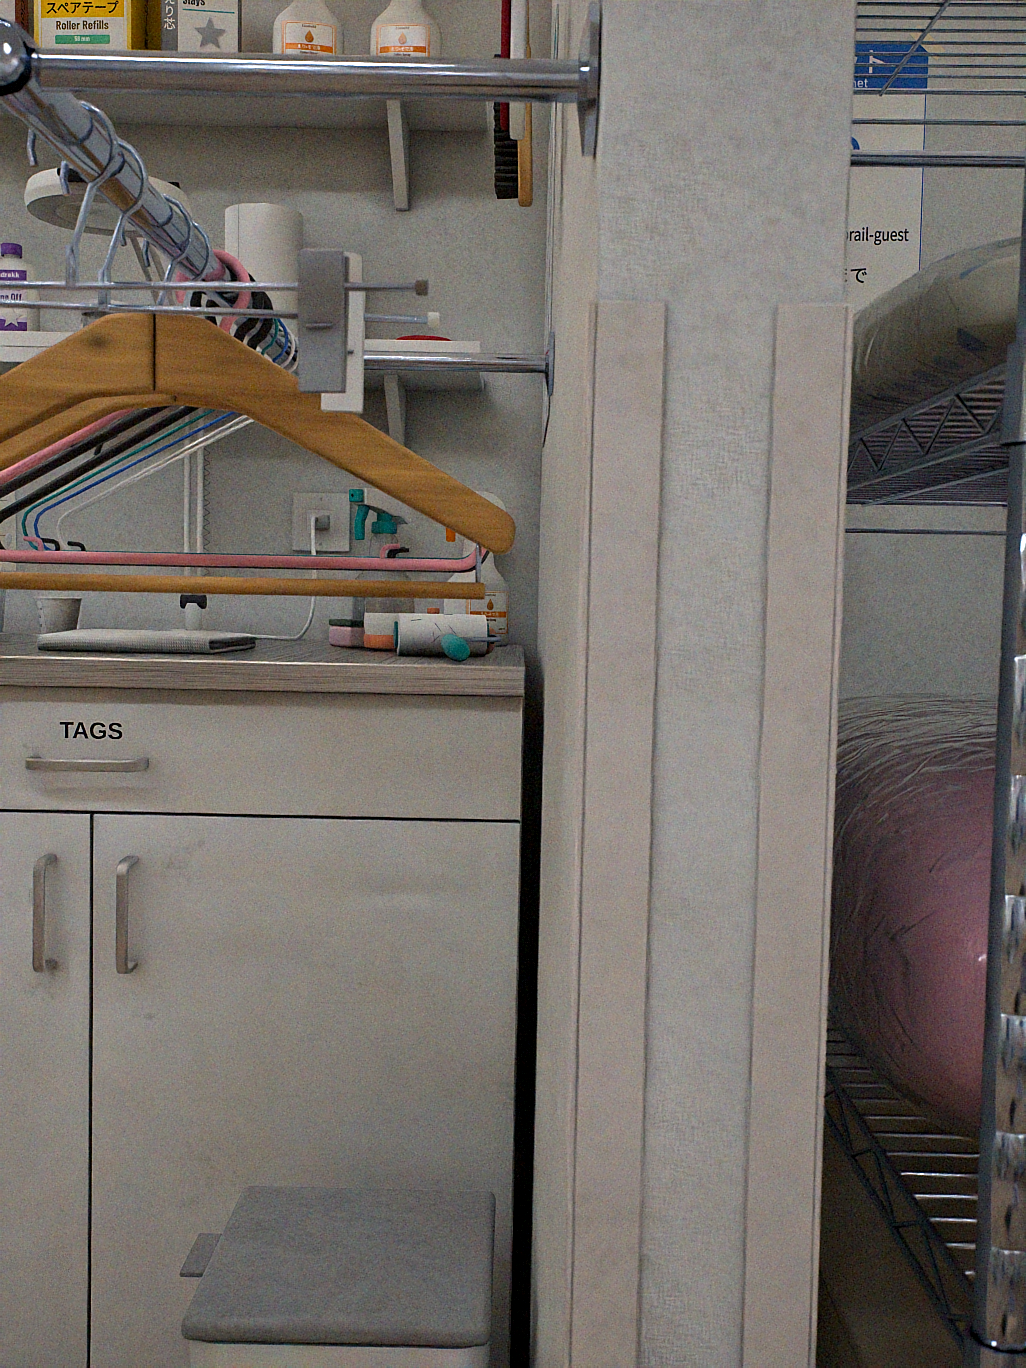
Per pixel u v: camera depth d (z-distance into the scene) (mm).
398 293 1921
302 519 1935
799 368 541
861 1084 878
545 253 1916
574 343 766
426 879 1380
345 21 1897
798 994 559
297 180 1912
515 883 1379
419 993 1388
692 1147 566
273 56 570
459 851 1378
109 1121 1400
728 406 546
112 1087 1398
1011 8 1888
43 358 805
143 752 1374
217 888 1383
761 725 552
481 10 1894
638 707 551
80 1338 1416
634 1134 563
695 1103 565
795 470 544
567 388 869
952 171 1903
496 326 1923
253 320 1002
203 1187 1404
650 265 542
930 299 683
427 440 1935
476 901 1381
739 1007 562
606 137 539
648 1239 569
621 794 554
